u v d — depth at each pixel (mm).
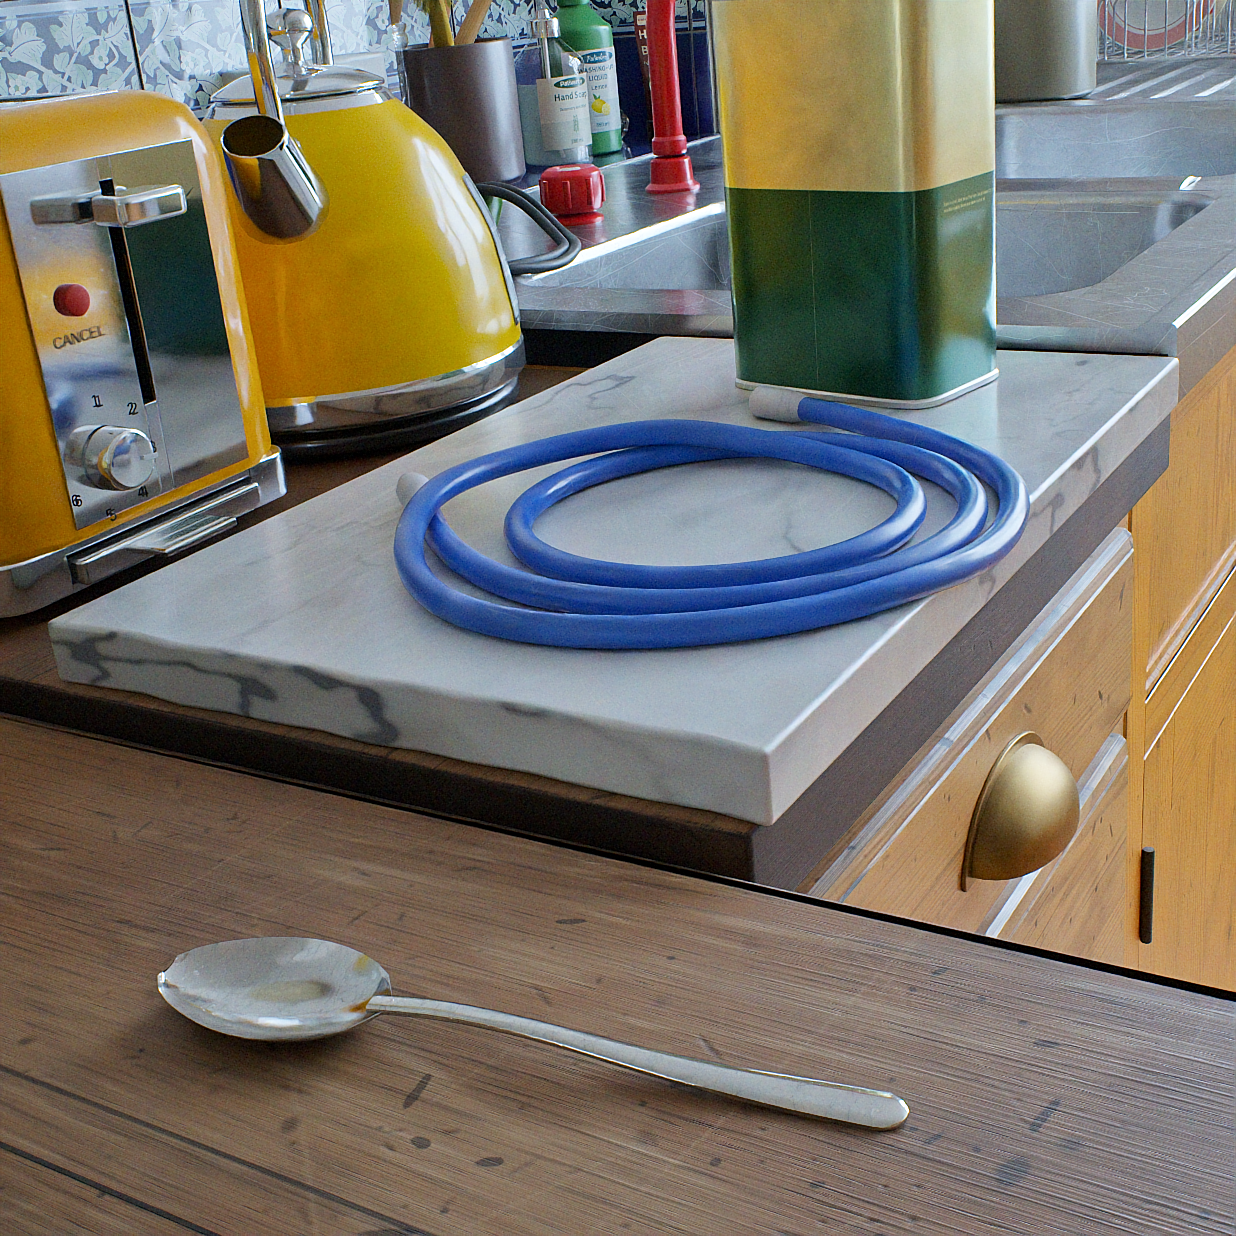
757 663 513
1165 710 989
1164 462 829
